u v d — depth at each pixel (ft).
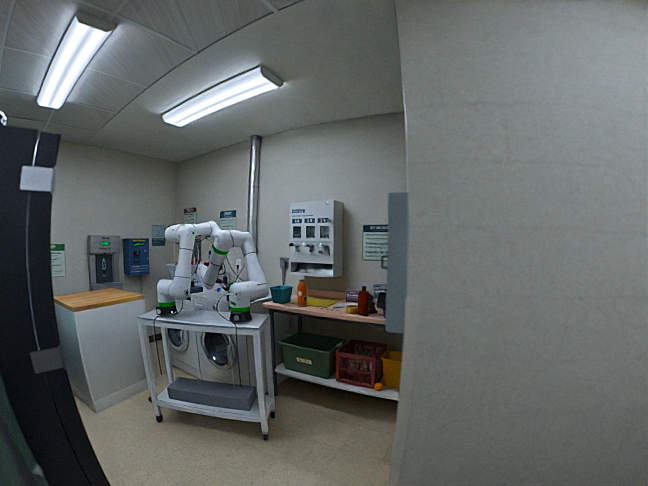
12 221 1.711
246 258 6.619
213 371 7.965
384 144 7.912
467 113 2.535
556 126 2.128
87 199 8.232
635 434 1.590
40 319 2.031
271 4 3.403
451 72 2.562
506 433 2.394
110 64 3.930
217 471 4.385
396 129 7.732
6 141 1.479
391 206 3.371
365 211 8.246
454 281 2.683
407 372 2.898
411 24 2.695
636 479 1.402
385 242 8.011
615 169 1.860
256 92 6.061
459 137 2.594
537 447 2.209
